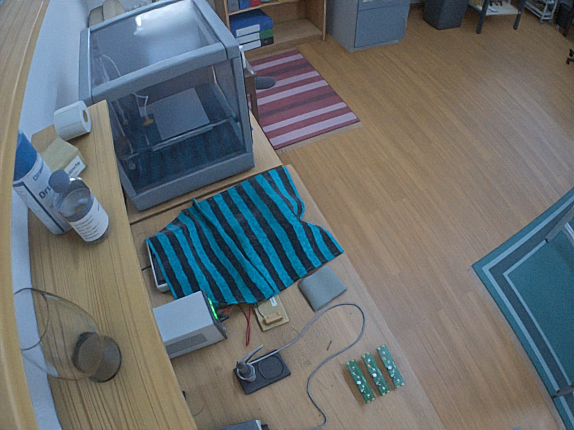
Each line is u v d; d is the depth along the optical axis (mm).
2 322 139
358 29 2602
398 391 838
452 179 2131
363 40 2711
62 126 629
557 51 3110
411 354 1593
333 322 950
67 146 599
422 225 1967
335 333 934
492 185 2100
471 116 2436
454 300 1724
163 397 421
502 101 2543
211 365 893
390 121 2399
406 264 1847
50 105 905
